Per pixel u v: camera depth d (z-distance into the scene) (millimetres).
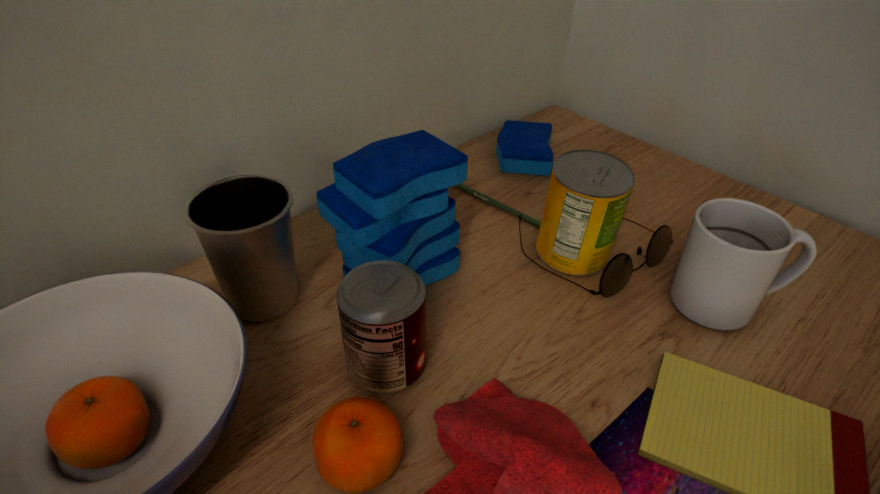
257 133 571
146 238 544
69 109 447
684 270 502
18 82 416
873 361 479
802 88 641
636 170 726
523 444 337
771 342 495
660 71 762
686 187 695
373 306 399
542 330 504
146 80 475
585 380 461
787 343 495
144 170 511
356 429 372
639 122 819
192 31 482
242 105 545
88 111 457
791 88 649
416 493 384
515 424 394
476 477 382
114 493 357
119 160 492
